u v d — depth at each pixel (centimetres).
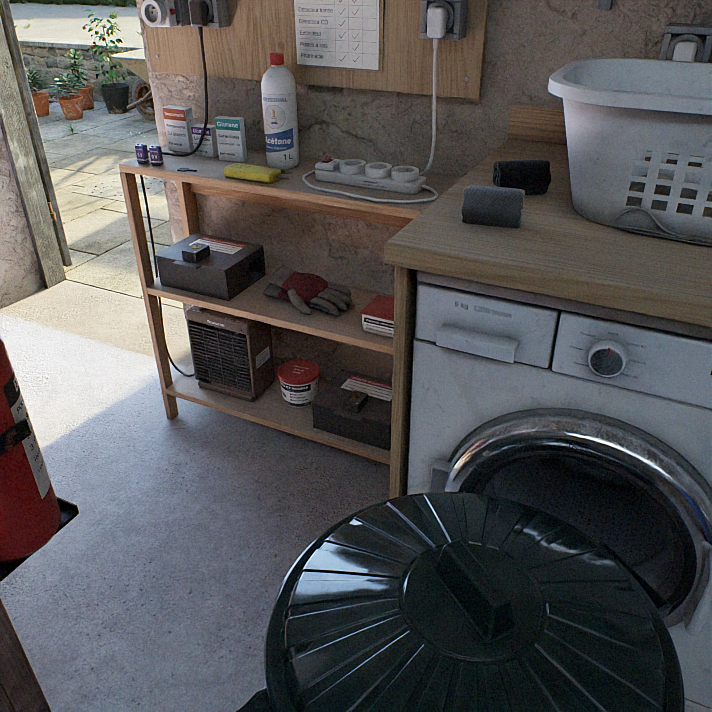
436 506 94.7
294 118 157.5
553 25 132.9
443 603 77.9
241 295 180.7
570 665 72.2
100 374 232.4
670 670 77.1
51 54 629.9
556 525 92.5
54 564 161.6
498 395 106.0
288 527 171.4
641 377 93.3
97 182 416.2
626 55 129.1
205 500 179.9
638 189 105.4
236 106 174.4
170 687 134.7
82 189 404.8
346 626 77.5
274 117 155.5
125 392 223.0
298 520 173.4
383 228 172.1
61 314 269.9
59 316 268.5
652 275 86.0
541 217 103.9
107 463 192.8
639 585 87.3
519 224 99.5
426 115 153.3
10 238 271.6
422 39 142.5
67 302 278.9
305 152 171.3
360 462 192.4
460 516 92.4
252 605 151.4
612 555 91.7
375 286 181.3
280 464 192.0
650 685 72.6
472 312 100.4
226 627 146.5
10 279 275.5
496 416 108.1
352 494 181.4
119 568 160.5
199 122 181.6
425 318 104.7
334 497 180.5
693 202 92.3
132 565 161.3
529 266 88.5
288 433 203.9
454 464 112.6
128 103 587.8
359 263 180.6
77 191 401.7
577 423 99.1
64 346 248.6
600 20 128.3
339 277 185.4
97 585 156.3
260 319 171.9
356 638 75.8
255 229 190.6
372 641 75.0
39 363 238.8
